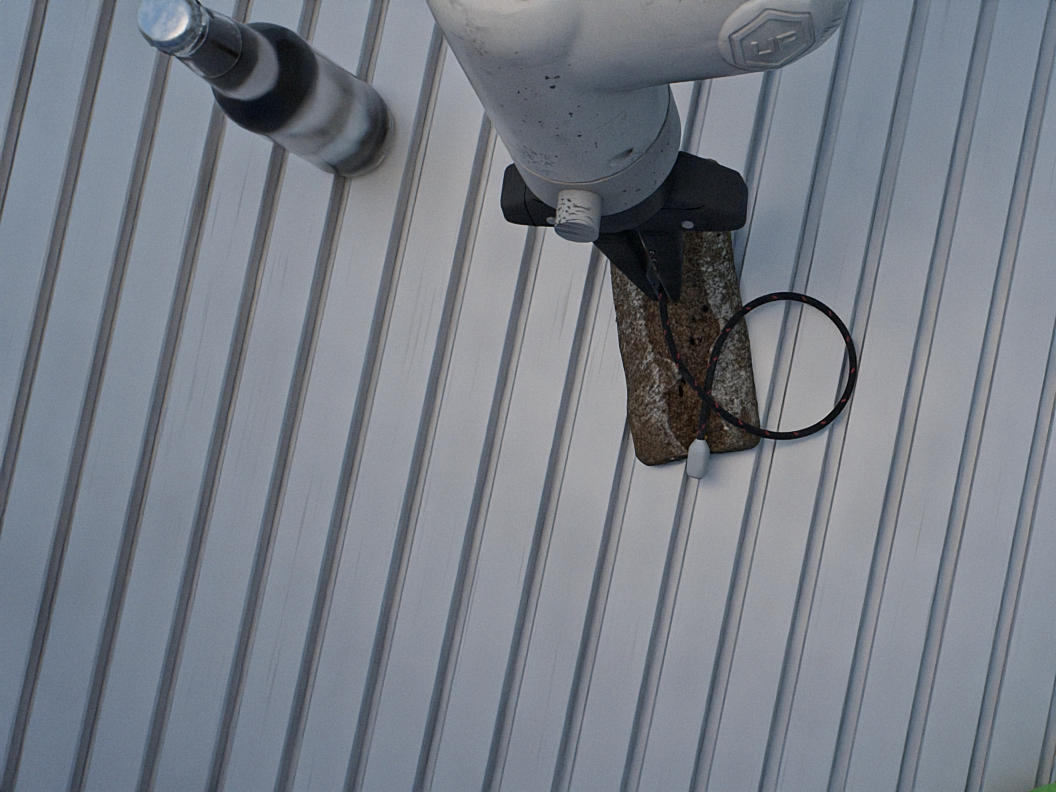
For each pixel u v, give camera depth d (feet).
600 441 2.626
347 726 2.605
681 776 2.605
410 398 2.627
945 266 2.645
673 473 2.625
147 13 1.987
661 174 1.915
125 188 2.637
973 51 2.659
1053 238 2.644
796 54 1.667
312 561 2.615
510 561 2.617
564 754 2.645
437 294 2.634
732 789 2.605
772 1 1.574
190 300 2.631
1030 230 2.644
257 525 2.617
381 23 2.690
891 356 2.634
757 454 2.630
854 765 2.608
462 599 2.654
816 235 2.644
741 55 1.634
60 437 2.621
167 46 1.992
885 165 2.686
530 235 2.647
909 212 2.644
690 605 2.616
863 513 2.624
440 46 2.689
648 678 2.650
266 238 2.675
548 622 2.614
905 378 2.633
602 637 2.613
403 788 2.602
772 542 2.621
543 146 1.742
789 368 2.636
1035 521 2.625
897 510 2.629
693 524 2.622
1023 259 2.642
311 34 2.689
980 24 2.697
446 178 2.641
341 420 2.625
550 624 2.614
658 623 2.646
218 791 2.639
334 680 2.608
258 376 2.627
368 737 2.644
